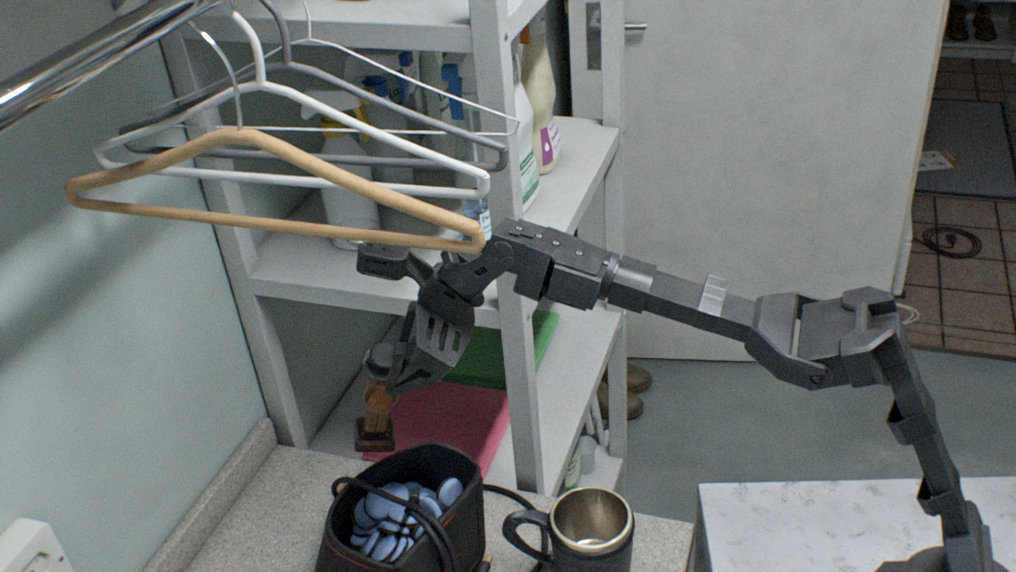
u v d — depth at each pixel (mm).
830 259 2585
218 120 1112
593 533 1144
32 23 882
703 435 2590
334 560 1039
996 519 1159
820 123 2368
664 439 2588
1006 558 1111
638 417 2667
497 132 975
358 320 1598
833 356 814
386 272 910
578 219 1309
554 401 1515
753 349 851
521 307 1097
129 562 1108
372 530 1145
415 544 1015
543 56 1309
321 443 1474
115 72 991
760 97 2352
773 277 2643
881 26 2213
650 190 2542
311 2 1020
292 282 1195
